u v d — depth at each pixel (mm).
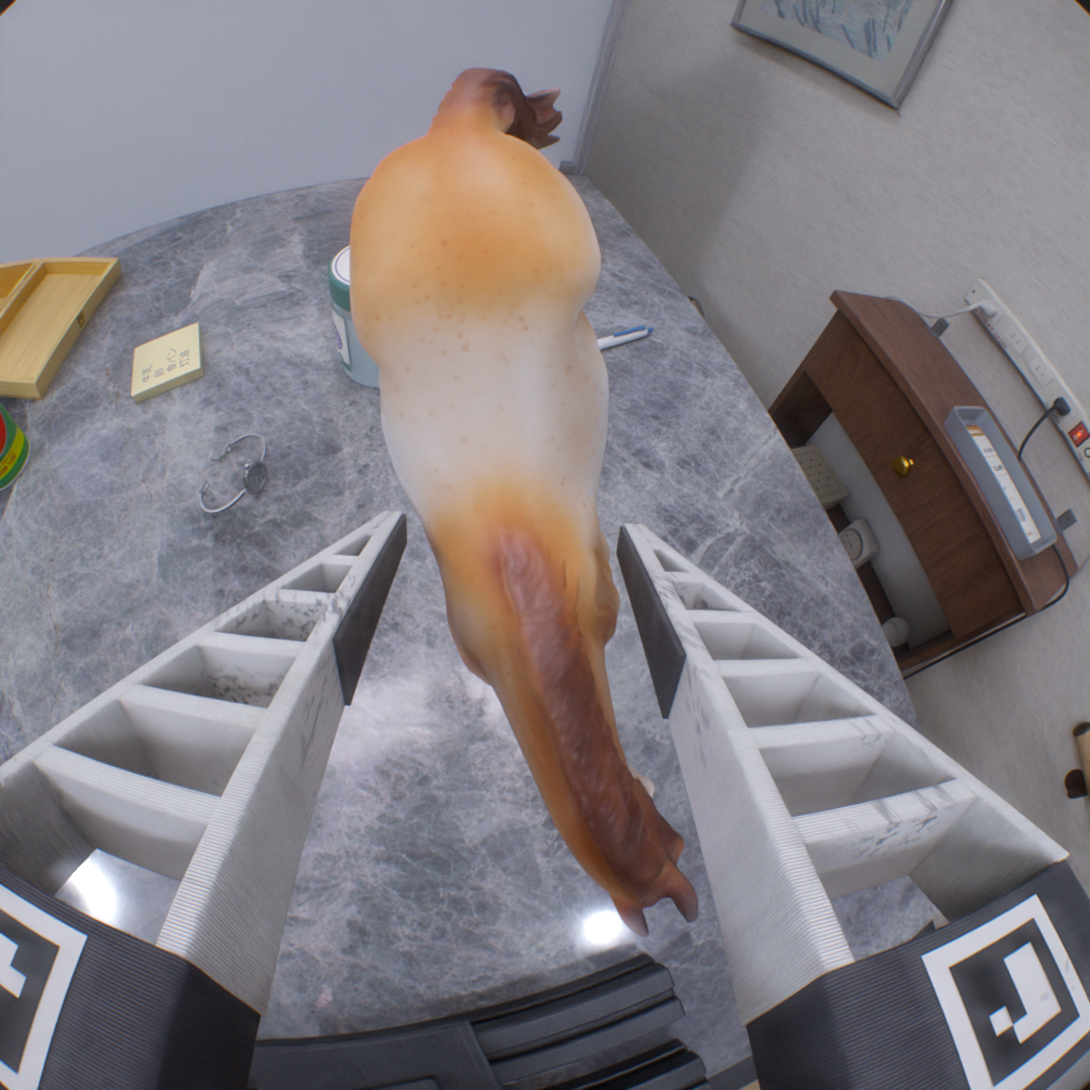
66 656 274
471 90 83
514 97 101
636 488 421
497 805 297
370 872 264
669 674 74
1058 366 497
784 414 953
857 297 683
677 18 925
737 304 1208
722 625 78
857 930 278
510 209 79
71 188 385
